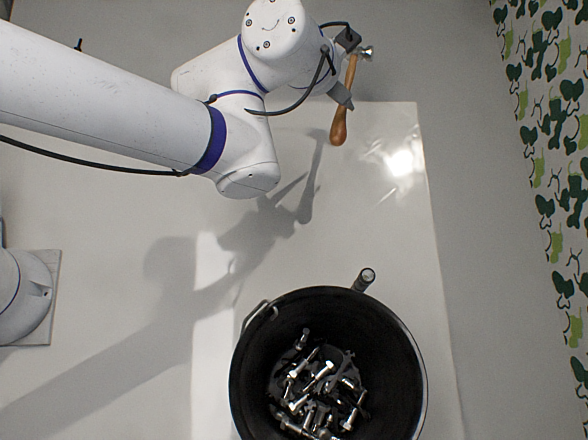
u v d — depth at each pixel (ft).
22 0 4.378
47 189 3.768
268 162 2.390
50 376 3.306
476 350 3.504
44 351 3.359
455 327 3.554
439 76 4.309
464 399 3.385
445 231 3.808
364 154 4.005
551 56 3.657
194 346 3.420
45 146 3.892
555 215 3.649
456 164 4.015
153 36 4.309
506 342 3.534
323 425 3.187
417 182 3.941
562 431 3.342
